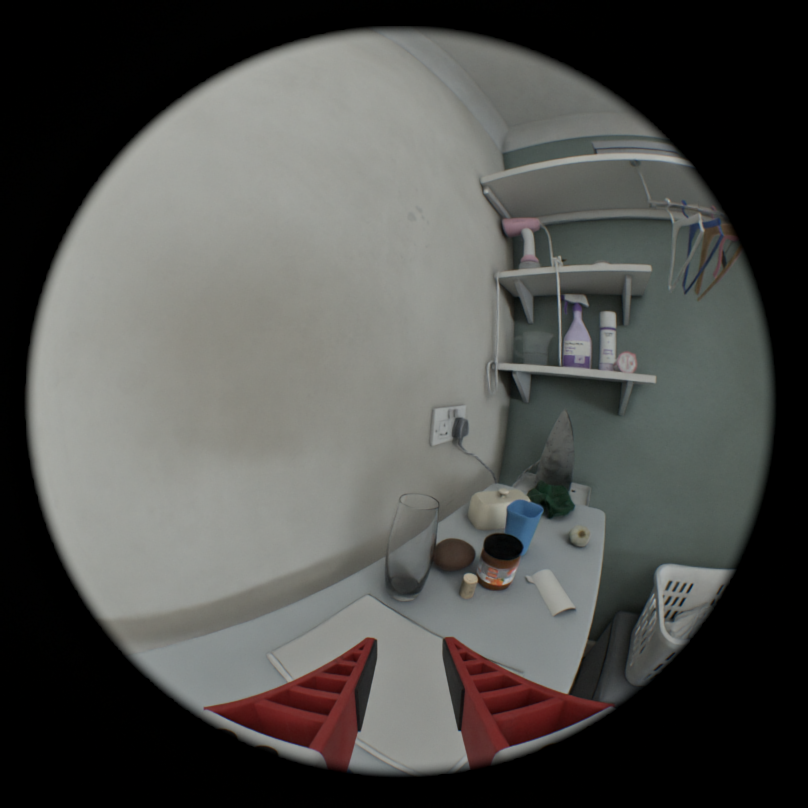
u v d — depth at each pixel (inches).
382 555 20.17
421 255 19.39
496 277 29.67
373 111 12.84
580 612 9.70
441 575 14.67
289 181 10.48
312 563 14.88
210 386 9.88
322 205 12.36
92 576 4.32
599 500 28.41
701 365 18.12
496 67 14.33
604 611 24.82
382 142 14.31
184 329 8.60
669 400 21.81
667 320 21.09
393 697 6.08
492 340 31.01
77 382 4.99
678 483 20.36
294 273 12.13
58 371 4.10
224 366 10.27
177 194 6.54
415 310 19.63
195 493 9.50
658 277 20.94
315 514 14.90
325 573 15.74
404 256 17.98
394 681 6.93
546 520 20.93
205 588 9.40
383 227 16.05
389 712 5.30
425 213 19.12
